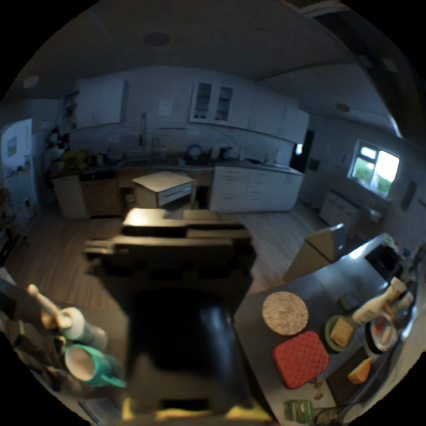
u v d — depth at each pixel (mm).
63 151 2377
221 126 2408
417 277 379
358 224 2411
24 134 1098
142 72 1495
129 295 61
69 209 1683
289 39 607
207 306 60
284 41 668
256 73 1677
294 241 2291
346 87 955
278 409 133
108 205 1926
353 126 2142
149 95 1778
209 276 63
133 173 1783
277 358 294
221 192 2431
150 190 1183
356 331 321
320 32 324
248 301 491
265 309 455
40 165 1556
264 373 259
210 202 2357
